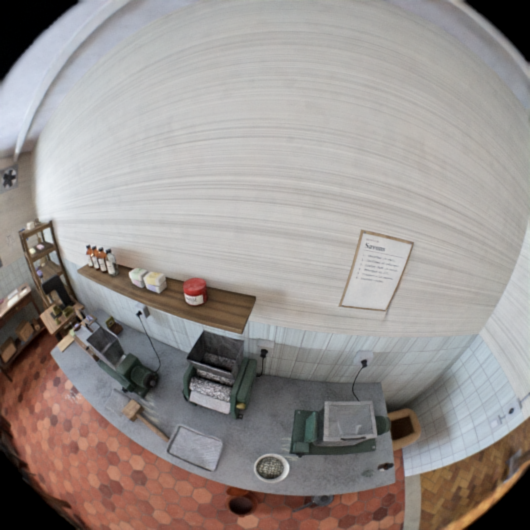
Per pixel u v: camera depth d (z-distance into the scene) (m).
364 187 0.481
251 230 0.609
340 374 0.894
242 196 0.562
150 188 0.592
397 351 0.756
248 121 0.445
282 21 0.210
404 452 0.723
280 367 0.930
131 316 1.039
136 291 0.636
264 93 0.392
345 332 0.740
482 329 0.589
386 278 0.590
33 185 0.738
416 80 0.240
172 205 0.613
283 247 0.617
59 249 1.013
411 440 0.613
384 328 0.699
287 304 0.719
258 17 0.200
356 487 0.304
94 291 1.069
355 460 0.450
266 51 0.302
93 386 0.556
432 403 0.793
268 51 0.301
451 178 0.375
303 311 0.722
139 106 0.421
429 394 0.882
